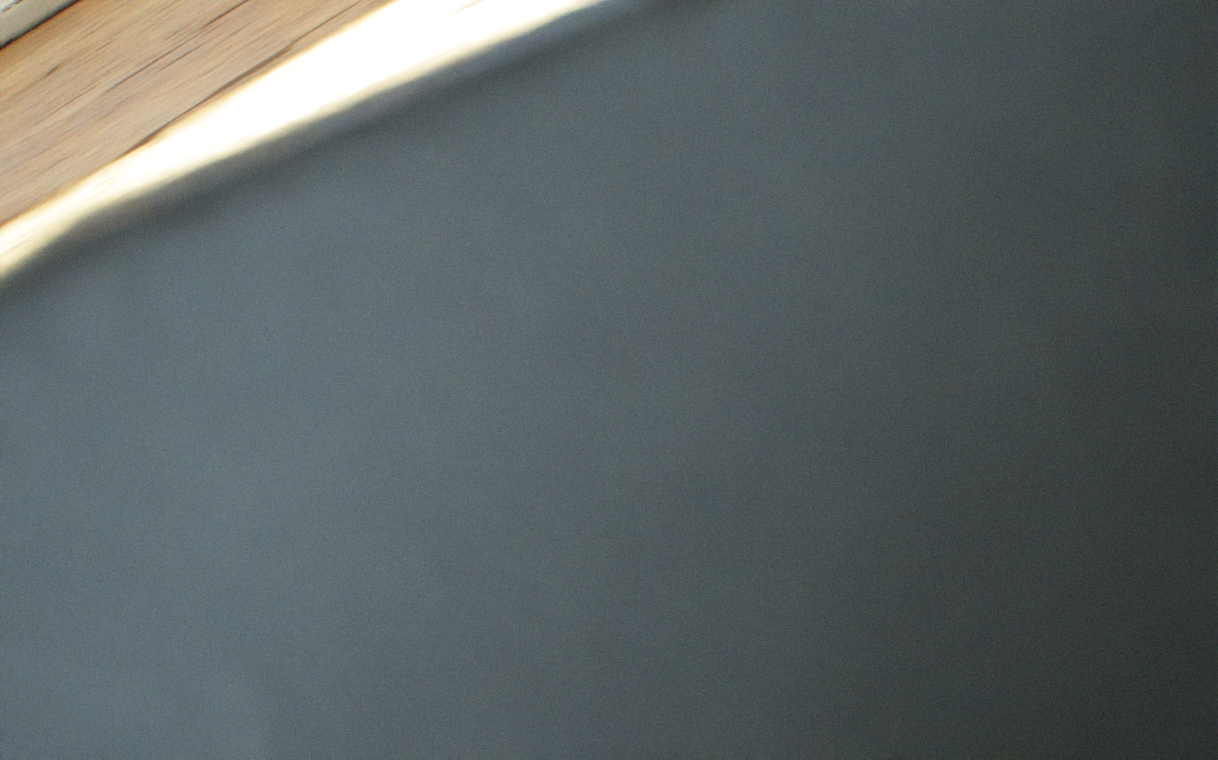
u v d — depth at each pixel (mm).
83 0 883
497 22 577
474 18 578
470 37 580
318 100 598
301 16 627
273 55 608
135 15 785
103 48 770
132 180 622
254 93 602
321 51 592
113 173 622
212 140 610
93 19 831
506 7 574
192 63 662
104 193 625
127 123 647
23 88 799
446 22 580
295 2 647
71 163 648
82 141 664
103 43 778
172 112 624
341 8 606
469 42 581
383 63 589
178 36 708
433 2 579
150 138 617
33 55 846
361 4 596
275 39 623
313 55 593
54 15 892
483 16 577
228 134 609
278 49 610
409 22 582
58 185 634
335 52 591
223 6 705
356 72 592
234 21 676
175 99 636
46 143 694
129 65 717
